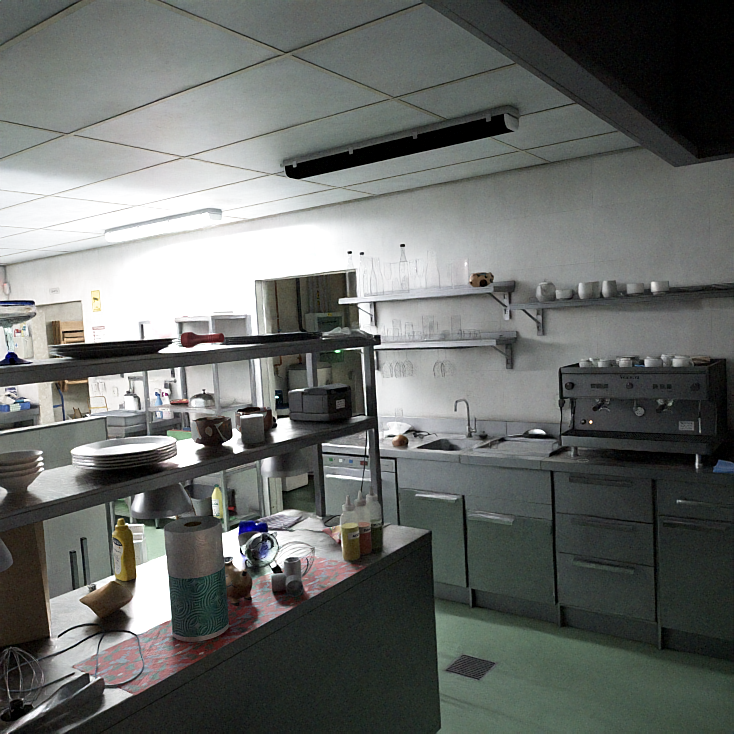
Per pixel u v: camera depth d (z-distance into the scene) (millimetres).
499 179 4237
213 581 1728
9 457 1662
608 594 3447
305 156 3507
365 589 2173
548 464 3542
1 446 3570
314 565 2211
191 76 2331
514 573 3738
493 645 3484
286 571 2001
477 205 4339
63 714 1423
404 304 4724
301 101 2660
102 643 1741
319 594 1988
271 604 1921
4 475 1572
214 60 2204
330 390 2440
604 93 928
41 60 2124
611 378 3453
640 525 3323
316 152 3467
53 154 3217
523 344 4248
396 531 2517
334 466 4429
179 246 6016
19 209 4519
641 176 3758
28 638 1776
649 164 3729
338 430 2345
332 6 1875
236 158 3496
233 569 1957
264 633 1806
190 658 1633
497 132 2944
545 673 3187
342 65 2311
